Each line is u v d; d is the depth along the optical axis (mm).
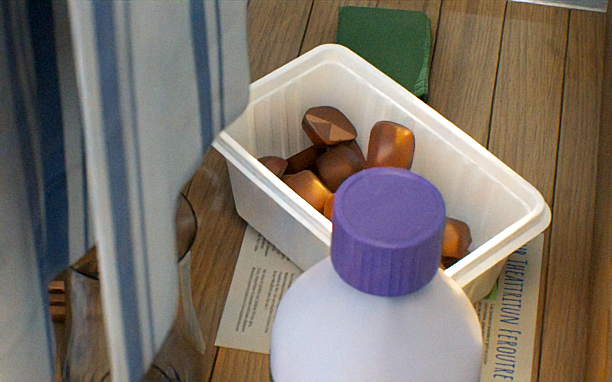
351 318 646
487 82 1063
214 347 900
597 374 807
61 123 511
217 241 959
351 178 640
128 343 402
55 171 522
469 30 1102
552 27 1104
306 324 662
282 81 948
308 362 659
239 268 943
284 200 878
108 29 342
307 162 956
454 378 657
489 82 1063
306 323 662
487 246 848
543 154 1012
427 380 650
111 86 352
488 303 922
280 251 953
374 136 919
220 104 501
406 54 1055
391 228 621
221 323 912
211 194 988
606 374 772
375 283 629
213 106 495
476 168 903
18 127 433
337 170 934
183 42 454
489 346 899
